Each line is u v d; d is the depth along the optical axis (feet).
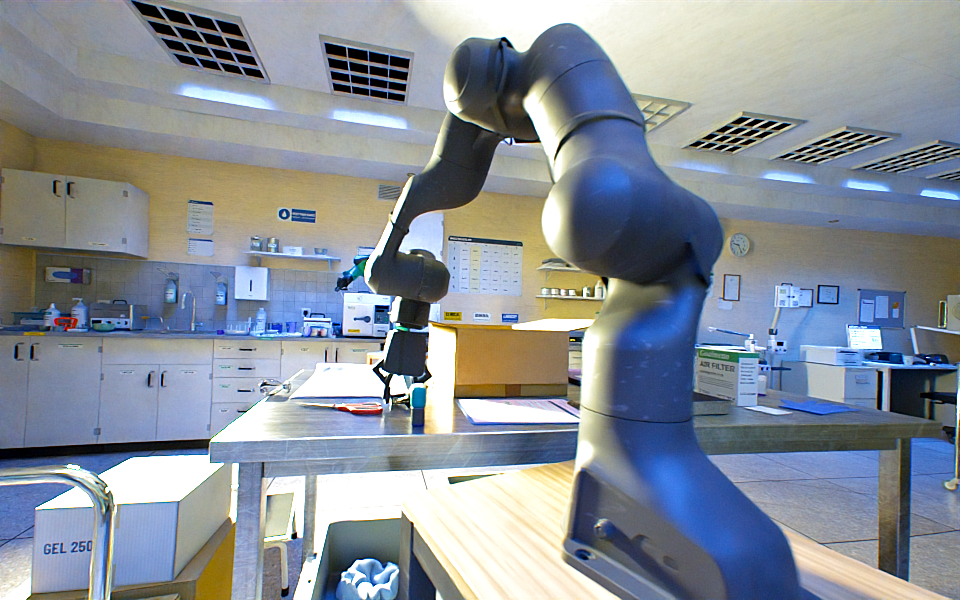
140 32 8.104
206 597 3.380
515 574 1.119
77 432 9.021
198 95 9.193
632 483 1.119
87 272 10.554
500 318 13.270
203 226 11.264
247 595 2.190
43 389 8.883
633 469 1.134
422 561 1.388
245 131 10.126
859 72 8.585
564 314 13.795
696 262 1.250
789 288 14.639
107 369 9.131
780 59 8.169
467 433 2.351
